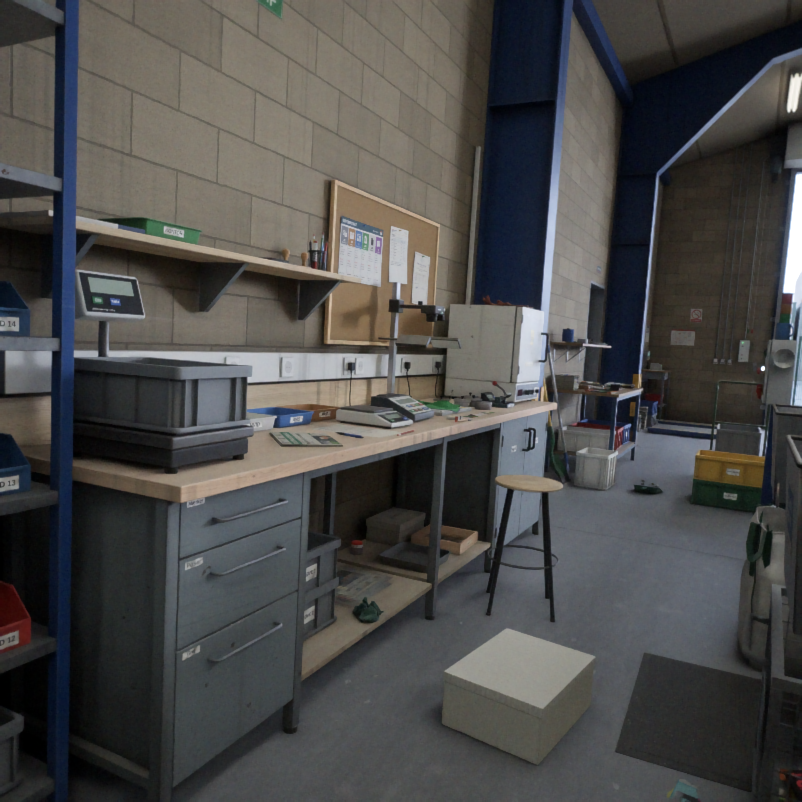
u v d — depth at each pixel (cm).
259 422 249.3
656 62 858.0
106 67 210.1
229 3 253.6
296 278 300.0
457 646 288.4
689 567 414.4
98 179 211.3
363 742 216.4
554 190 477.9
